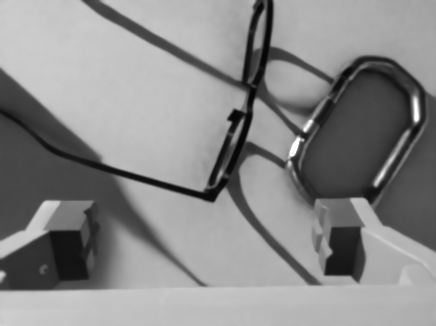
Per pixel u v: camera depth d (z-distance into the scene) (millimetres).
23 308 77
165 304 78
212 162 270
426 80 301
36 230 112
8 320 74
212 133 273
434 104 299
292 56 289
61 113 261
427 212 286
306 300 79
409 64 301
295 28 293
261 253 266
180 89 275
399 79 289
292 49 290
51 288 118
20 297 80
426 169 291
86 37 271
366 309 78
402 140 282
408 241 109
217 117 275
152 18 279
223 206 267
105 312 76
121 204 258
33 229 113
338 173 281
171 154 267
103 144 262
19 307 77
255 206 270
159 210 261
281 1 294
